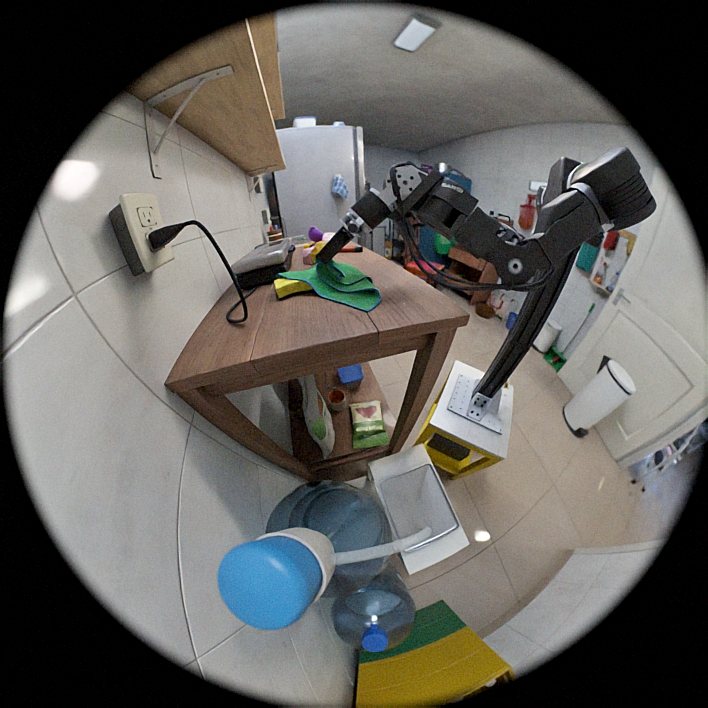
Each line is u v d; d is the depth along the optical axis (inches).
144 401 4.91
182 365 7.58
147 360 5.57
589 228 2.95
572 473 21.59
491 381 18.99
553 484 22.07
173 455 5.76
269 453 15.83
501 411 21.34
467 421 21.45
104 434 2.22
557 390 41.41
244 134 8.04
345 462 27.46
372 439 28.47
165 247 5.42
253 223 26.74
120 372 3.71
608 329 22.83
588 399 25.38
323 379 39.35
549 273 5.55
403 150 81.22
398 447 27.16
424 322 9.33
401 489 14.48
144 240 3.79
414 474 15.48
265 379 9.81
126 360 4.14
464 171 61.54
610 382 18.46
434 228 9.06
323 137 25.79
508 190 46.14
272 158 16.94
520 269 6.58
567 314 43.94
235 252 19.00
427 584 14.85
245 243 22.80
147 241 3.99
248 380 9.45
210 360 7.78
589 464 20.64
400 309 10.33
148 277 5.50
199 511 5.58
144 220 3.36
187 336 9.48
